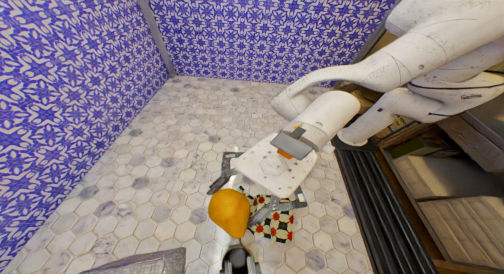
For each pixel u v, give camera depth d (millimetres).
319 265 445
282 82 1082
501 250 792
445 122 1045
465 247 918
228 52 913
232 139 733
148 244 453
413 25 241
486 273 819
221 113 849
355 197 548
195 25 796
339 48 853
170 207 522
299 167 233
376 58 256
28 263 411
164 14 761
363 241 489
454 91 375
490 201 858
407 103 473
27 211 430
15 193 402
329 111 252
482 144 870
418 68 237
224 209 220
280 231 491
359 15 715
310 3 688
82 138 547
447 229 1001
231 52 912
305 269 437
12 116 378
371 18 723
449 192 1112
